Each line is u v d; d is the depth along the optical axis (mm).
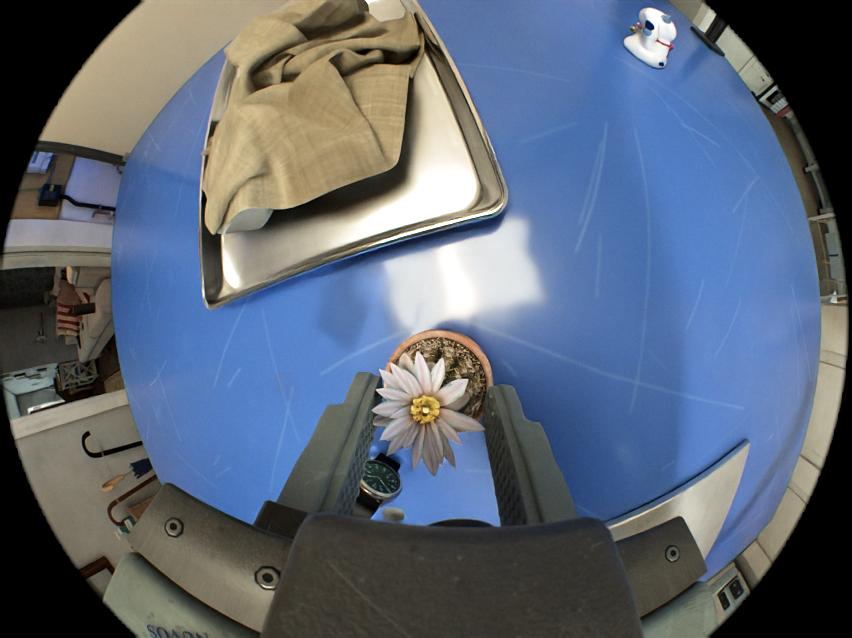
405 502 216
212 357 252
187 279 256
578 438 183
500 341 191
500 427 90
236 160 141
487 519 202
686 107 128
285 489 54
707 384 153
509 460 75
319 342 220
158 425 308
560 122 167
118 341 336
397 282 203
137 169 305
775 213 102
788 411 102
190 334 259
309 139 138
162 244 270
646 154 153
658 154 149
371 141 148
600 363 177
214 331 248
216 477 275
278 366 231
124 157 311
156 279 276
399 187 197
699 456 155
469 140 178
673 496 153
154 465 341
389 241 176
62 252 409
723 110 106
